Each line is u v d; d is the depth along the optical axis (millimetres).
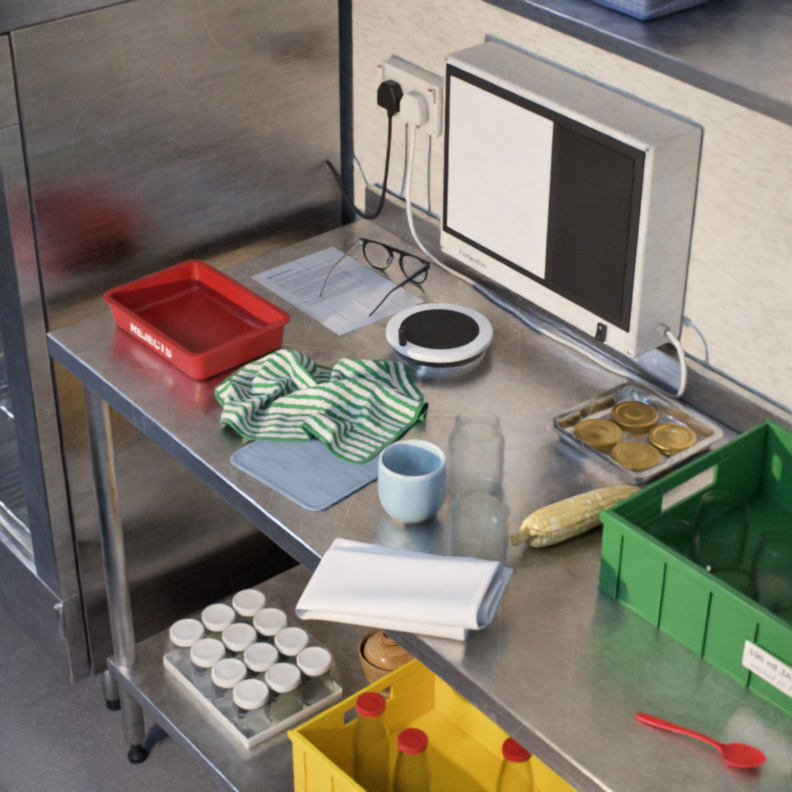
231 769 2651
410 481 2060
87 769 2975
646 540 1895
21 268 2499
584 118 2218
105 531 2696
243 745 2696
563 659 1900
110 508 2671
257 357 2457
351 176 2884
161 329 2517
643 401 2345
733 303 2256
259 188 2731
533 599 1990
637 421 2292
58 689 3151
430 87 2566
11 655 3231
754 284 2213
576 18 1906
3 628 3299
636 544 1920
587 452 2232
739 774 1747
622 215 2215
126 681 2834
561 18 1922
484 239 2473
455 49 2539
